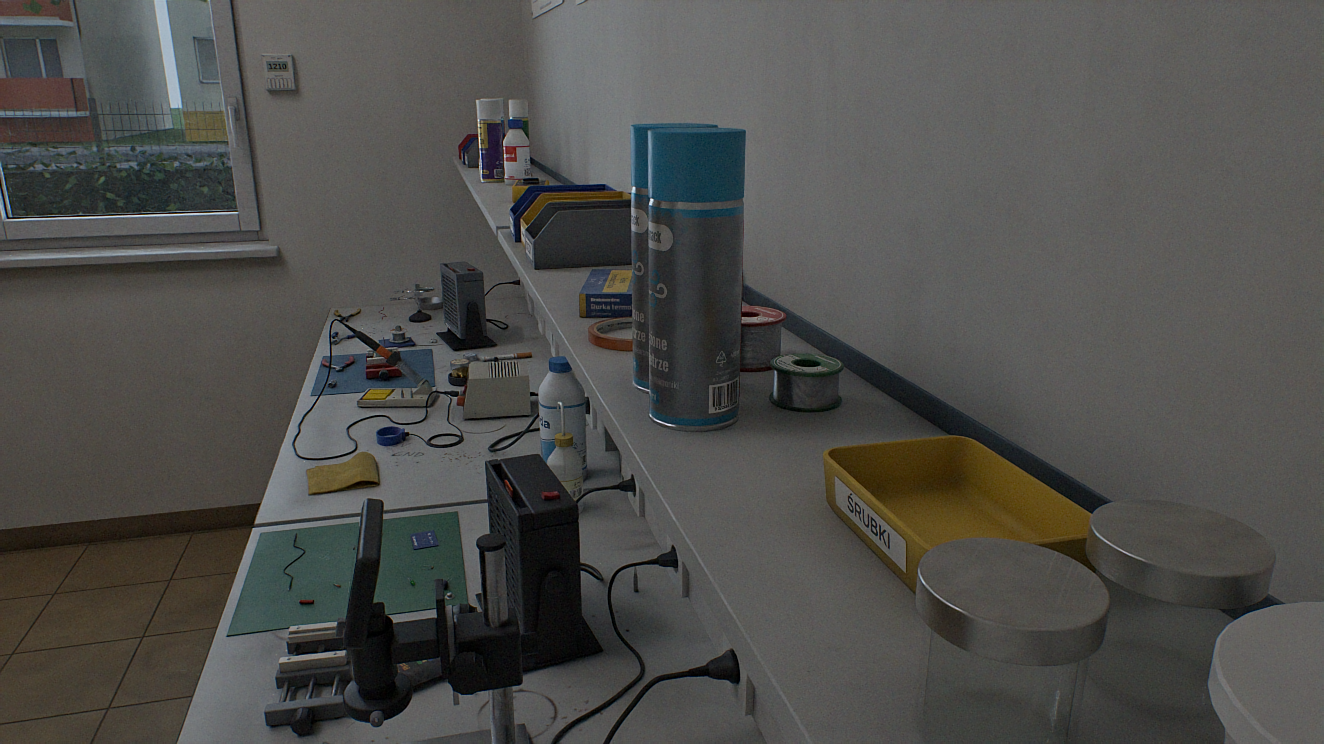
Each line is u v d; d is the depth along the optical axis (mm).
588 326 924
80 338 3012
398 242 3175
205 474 3240
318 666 1172
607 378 760
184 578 2970
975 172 645
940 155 686
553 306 1008
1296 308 415
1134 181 503
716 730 1095
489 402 2100
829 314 898
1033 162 584
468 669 877
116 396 3091
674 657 1235
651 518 1461
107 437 3122
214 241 3143
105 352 3043
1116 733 344
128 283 3000
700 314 618
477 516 1640
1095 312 540
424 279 3233
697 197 595
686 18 1278
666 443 622
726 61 1131
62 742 2227
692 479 566
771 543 487
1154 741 340
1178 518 368
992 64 617
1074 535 422
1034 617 300
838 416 672
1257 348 436
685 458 597
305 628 1233
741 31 1073
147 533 3241
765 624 414
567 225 1201
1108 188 522
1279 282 422
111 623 2720
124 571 3011
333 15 2924
